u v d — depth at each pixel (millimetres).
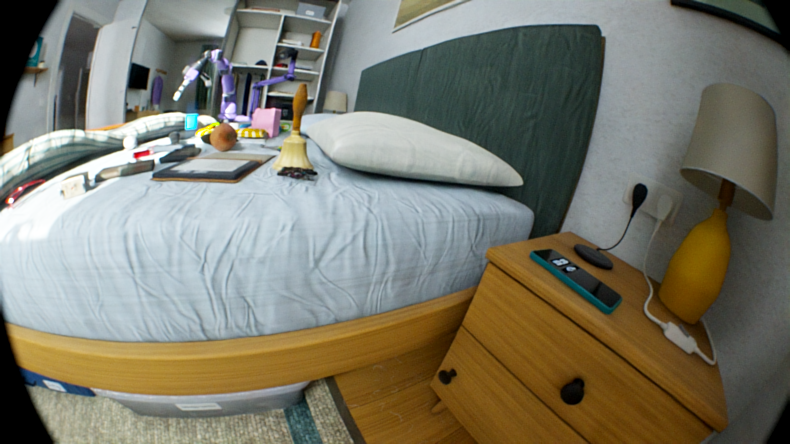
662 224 336
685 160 207
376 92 1315
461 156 441
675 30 176
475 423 337
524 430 250
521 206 520
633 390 137
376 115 487
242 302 220
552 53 454
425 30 1003
